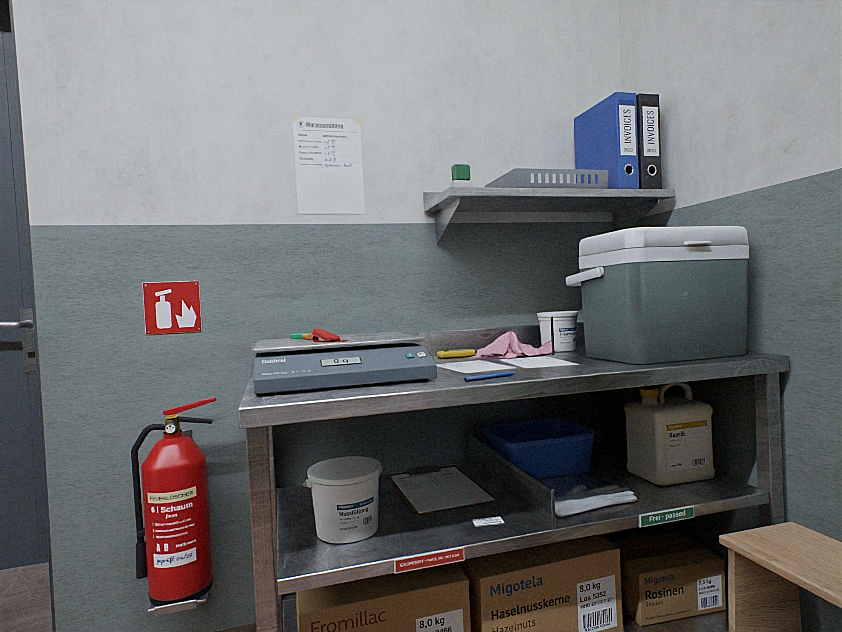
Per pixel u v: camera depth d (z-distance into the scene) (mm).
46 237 1431
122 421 1487
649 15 1752
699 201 1588
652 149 1649
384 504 1378
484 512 1296
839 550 1140
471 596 1279
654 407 1430
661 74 1712
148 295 1497
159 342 1509
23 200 1618
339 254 1643
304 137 1608
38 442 1637
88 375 1463
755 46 1386
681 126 1641
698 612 1396
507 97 1788
